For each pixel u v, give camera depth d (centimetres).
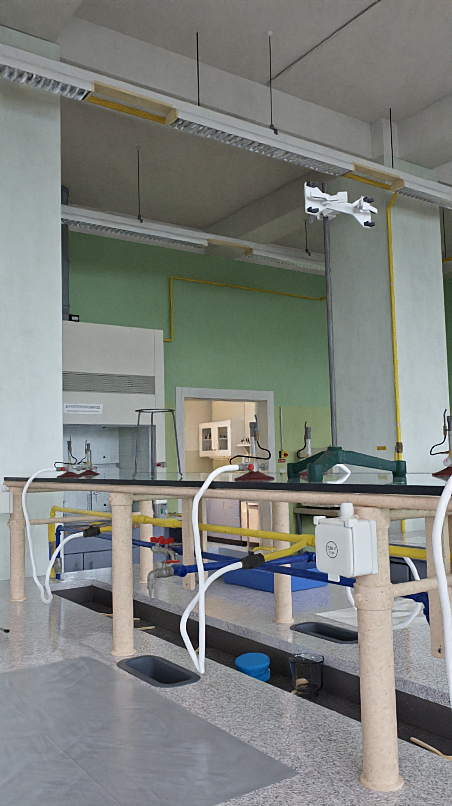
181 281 703.4
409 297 495.4
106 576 313.3
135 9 369.5
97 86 326.5
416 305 499.1
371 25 388.4
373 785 106.6
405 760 116.3
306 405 786.4
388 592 108.9
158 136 514.3
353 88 454.4
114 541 187.3
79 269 640.4
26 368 331.3
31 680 164.2
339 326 526.4
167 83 404.3
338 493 117.4
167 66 405.2
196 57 414.9
